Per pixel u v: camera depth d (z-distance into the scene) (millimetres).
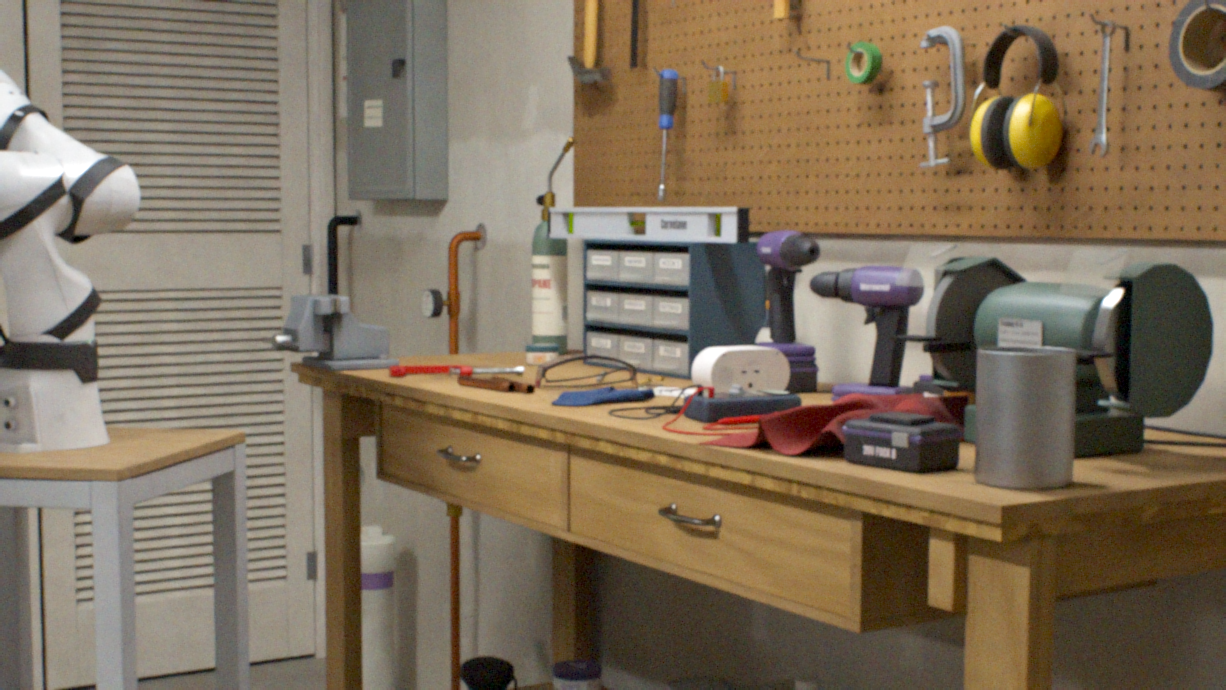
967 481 1796
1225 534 1991
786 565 2017
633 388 2665
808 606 1979
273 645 4559
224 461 2442
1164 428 2213
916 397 2125
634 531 2295
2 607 2573
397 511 4307
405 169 3945
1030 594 1705
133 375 4301
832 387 2762
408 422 2876
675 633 3267
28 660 2599
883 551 1910
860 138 2704
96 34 4185
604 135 3345
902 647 2718
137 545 4350
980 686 1768
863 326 2760
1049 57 2309
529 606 3749
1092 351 1892
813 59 2741
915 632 2691
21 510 2569
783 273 2691
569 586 3460
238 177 4420
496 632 3887
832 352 2829
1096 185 2302
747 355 2495
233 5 4368
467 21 3860
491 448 2629
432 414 2798
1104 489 1748
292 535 4560
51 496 2154
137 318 4297
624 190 3293
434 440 2796
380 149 4055
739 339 2913
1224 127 2124
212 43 4336
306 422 4553
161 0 4271
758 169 2932
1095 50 2294
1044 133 2308
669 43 3140
